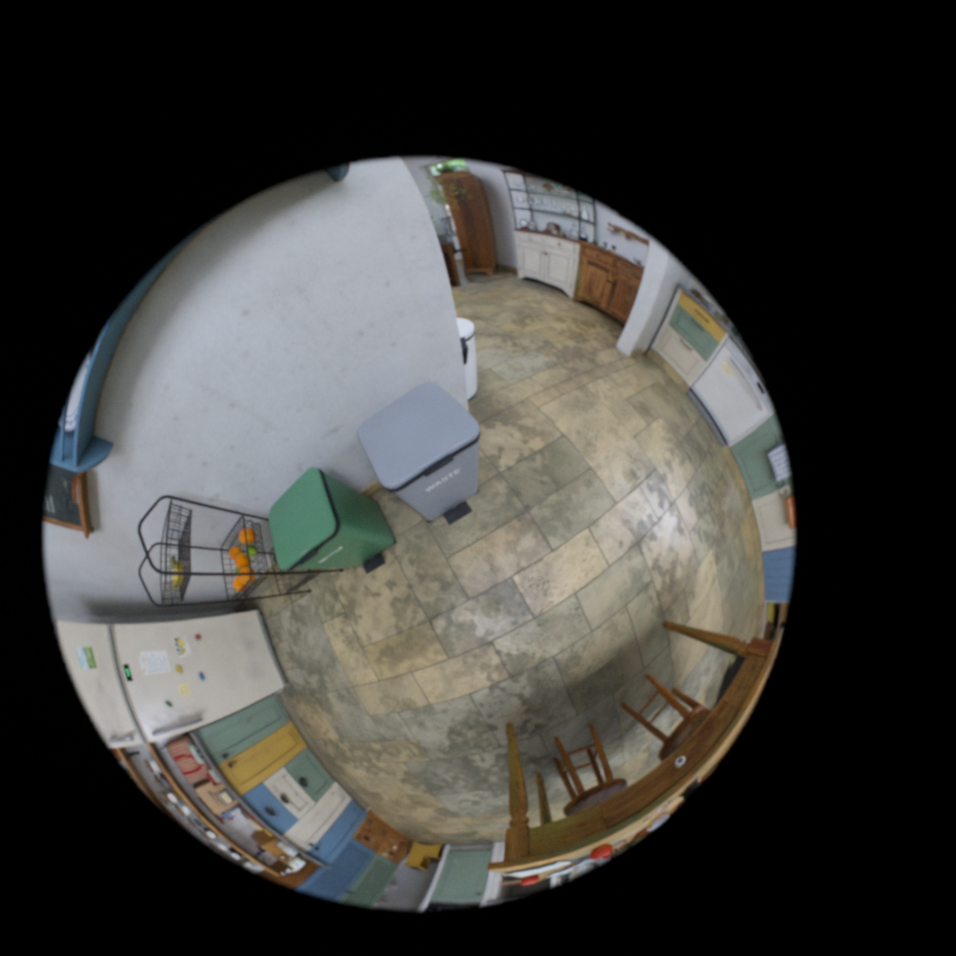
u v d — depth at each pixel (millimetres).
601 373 736
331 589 1089
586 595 686
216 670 686
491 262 948
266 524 821
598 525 707
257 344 234
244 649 963
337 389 470
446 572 903
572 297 792
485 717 724
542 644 717
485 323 1053
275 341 255
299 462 639
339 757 910
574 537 741
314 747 948
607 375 720
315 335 296
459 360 543
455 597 873
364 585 1024
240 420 369
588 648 638
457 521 920
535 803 423
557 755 530
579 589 704
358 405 560
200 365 175
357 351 389
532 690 686
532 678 699
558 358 843
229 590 1132
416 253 170
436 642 866
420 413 497
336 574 1093
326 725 980
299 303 203
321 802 528
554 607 729
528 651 731
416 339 420
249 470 526
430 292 286
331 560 739
